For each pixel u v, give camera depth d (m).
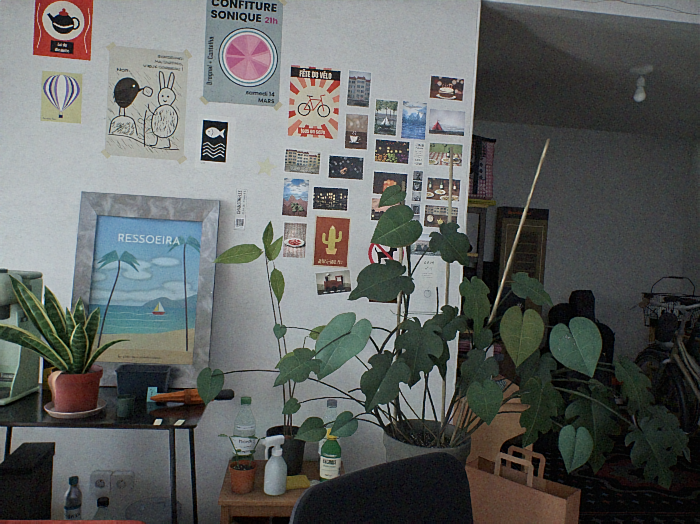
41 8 2.128
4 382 1.920
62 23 2.139
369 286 1.813
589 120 4.392
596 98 3.771
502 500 2.269
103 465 2.232
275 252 2.138
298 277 2.283
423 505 1.228
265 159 2.247
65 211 2.172
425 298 2.345
